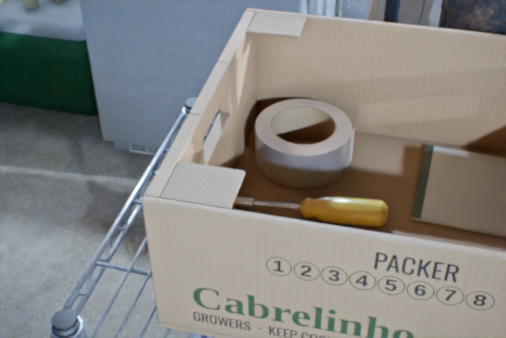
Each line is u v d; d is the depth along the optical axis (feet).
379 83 2.907
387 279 1.926
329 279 1.981
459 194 2.737
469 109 2.880
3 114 8.864
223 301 2.147
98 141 8.406
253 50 2.890
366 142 3.021
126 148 8.144
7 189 7.748
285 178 2.783
